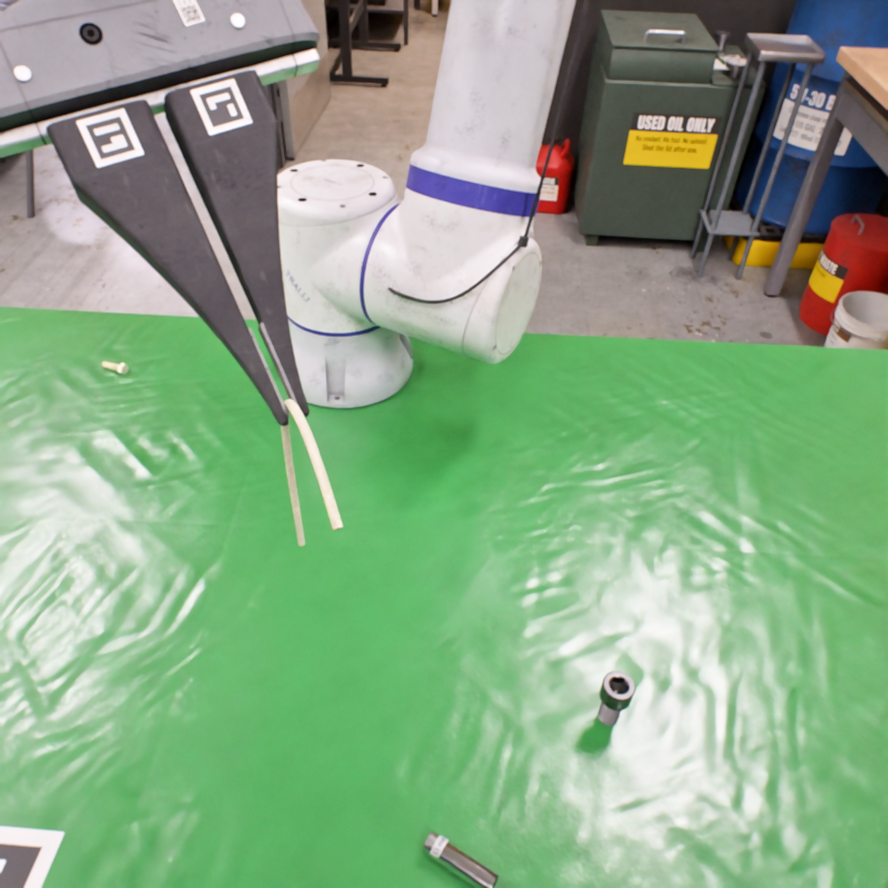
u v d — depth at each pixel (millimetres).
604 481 967
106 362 1101
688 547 891
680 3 3183
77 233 3259
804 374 1149
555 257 3246
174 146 3974
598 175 3090
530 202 852
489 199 822
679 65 2804
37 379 1081
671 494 954
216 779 677
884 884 633
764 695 754
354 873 624
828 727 732
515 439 1021
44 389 1066
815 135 2944
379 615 808
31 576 831
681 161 3031
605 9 3214
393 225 889
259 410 1048
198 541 874
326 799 667
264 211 313
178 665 758
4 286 2934
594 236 3294
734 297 3051
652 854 643
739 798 680
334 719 721
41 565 843
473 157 816
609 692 685
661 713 736
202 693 736
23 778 673
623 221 3219
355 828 650
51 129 286
